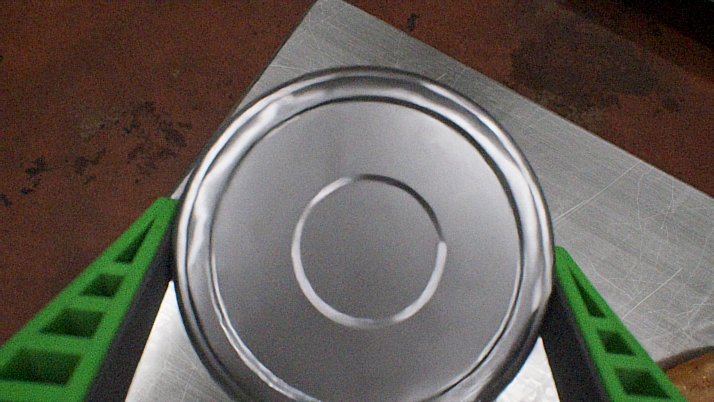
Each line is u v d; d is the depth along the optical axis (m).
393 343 0.107
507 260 0.111
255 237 0.108
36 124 1.205
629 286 0.307
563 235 0.313
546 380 0.285
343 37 0.340
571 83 1.395
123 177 1.187
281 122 0.111
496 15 1.439
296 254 0.108
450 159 0.113
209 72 1.293
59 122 1.212
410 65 0.339
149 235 0.106
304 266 0.108
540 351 0.290
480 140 0.113
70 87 1.242
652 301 0.306
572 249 0.311
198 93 1.272
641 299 0.306
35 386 0.077
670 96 1.416
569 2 1.480
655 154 1.354
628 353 0.101
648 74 1.431
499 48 1.406
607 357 0.097
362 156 0.112
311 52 0.334
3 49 1.254
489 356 0.107
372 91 0.113
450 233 0.111
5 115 1.204
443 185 0.112
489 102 0.337
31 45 1.265
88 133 1.211
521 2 1.462
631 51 1.449
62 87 1.240
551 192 0.321
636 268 0.311
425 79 0.116
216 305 0.105
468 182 0.113
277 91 0.112
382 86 0.113
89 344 0.084
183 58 1.297
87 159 1.192
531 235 0.111
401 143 0.113
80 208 1.155
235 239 0.107
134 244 0.105
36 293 1.091
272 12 1.366
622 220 0.320
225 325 0.104
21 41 1.266
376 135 0.113
